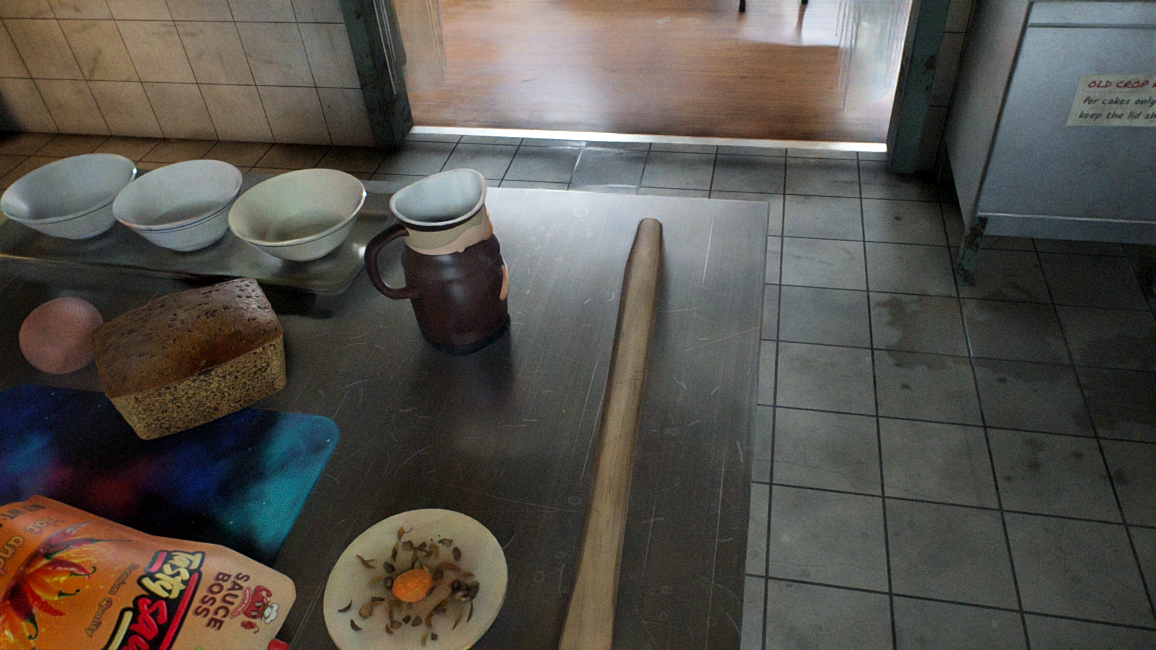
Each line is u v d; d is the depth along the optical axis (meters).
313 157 2.664
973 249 1.952
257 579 0.541
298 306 0.774
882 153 2.462
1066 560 1.436
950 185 2.314
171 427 0.645
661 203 0.863
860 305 1.964
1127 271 1.994
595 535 0.535
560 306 0.750
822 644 1.352
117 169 0.907
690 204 0.859
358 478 0.617
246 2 2.447
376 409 0.668
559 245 0.820
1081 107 1.706
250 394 0.664
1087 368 1.767
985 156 1.827
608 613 0.500
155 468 0.633
